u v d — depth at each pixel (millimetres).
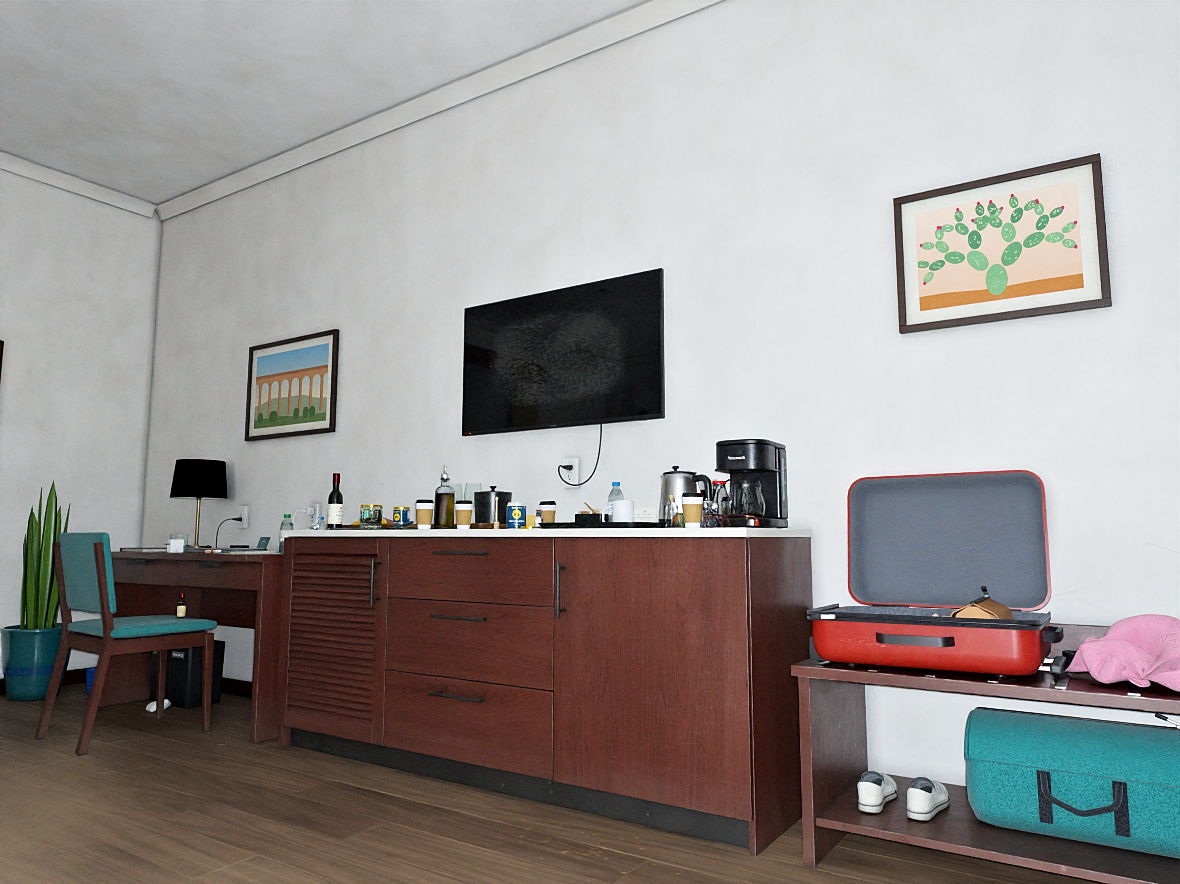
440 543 2794
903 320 2526
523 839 2219
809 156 2778
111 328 4851
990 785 1967
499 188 3563
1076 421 2262
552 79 3455
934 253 2506
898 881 1952
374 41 3397
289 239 4380
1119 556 2176
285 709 3161
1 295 4381
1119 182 2262
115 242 4903
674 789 2223
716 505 2552
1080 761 1875
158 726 3536
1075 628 2192
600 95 3304
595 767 2367
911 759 2411
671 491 2642
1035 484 2275
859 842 2201
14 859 2075
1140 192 2232
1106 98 2300
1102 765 1851
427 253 3775
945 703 2375
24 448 4426
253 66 3579
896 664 1967
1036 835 1926
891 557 2455
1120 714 2141
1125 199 2250
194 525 4611
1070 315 2296
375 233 3993
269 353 4358
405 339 3799
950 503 2400
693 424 2922
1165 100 2221
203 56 3506
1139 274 2214
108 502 4773
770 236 2828
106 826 2313
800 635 2484
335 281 4128
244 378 4483
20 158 4438
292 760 3001
